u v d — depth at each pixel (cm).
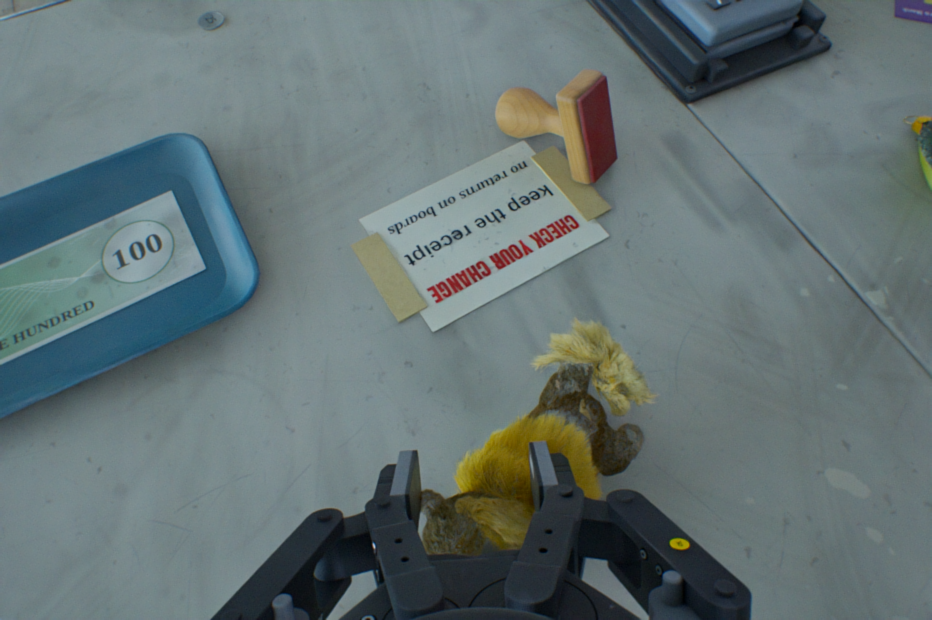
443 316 35.2
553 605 14.8
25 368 34.2
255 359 34.4
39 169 41.9
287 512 30.4
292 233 38.5
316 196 39.9
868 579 28.0
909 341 33.7
